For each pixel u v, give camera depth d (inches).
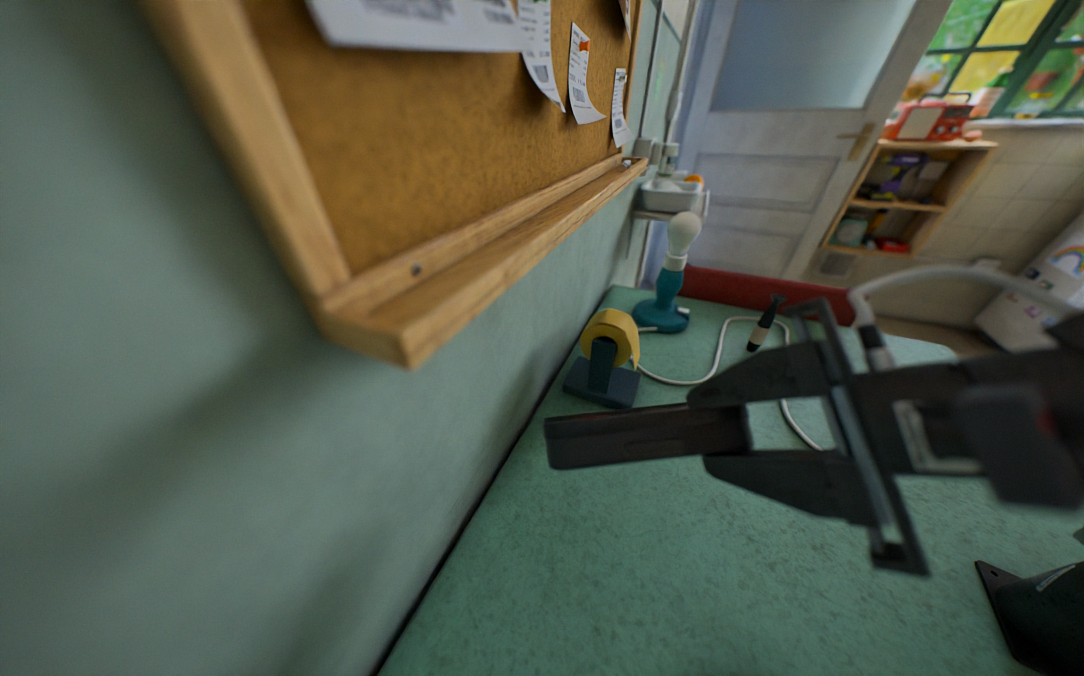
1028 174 59.22
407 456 9.77
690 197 32.84
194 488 5.02
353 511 8.28
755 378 8.11
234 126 3.99
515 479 16.16
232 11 3.72
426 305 6.80
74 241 3.47
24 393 3.42
